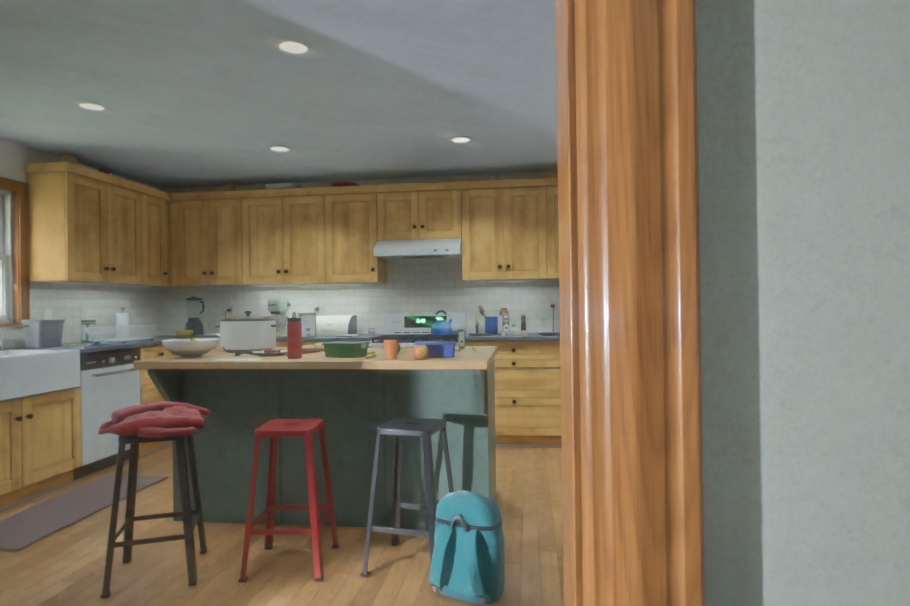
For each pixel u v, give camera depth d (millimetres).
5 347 3996
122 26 2443
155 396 4683
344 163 4819
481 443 2932
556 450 4553
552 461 4235
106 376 4130
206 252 5287
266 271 5221
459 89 3206
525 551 2695
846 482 337
